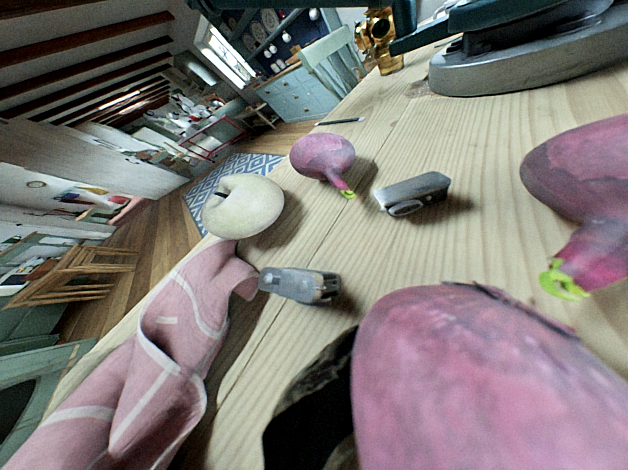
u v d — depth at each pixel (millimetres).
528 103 134
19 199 3345
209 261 123
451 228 95
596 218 51
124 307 1147
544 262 70
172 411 82
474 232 88
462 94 175
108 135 4023
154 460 76
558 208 63
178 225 1757
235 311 117
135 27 1963
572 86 127
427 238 96
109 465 75
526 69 131
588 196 53
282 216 170
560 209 63
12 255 1954
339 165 134
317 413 53
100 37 1802
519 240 78
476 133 136
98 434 76
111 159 2306
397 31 206
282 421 55
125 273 1506
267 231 163
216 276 116
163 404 80
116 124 5629
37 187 3449
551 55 119
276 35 1707
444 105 183
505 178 101
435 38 189
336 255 114
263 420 73
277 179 233
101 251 1496
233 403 82
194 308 101
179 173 4014
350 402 52
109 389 86
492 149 119
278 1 225
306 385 63
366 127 227
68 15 1487
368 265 100
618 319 54
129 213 3269
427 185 90
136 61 2814
